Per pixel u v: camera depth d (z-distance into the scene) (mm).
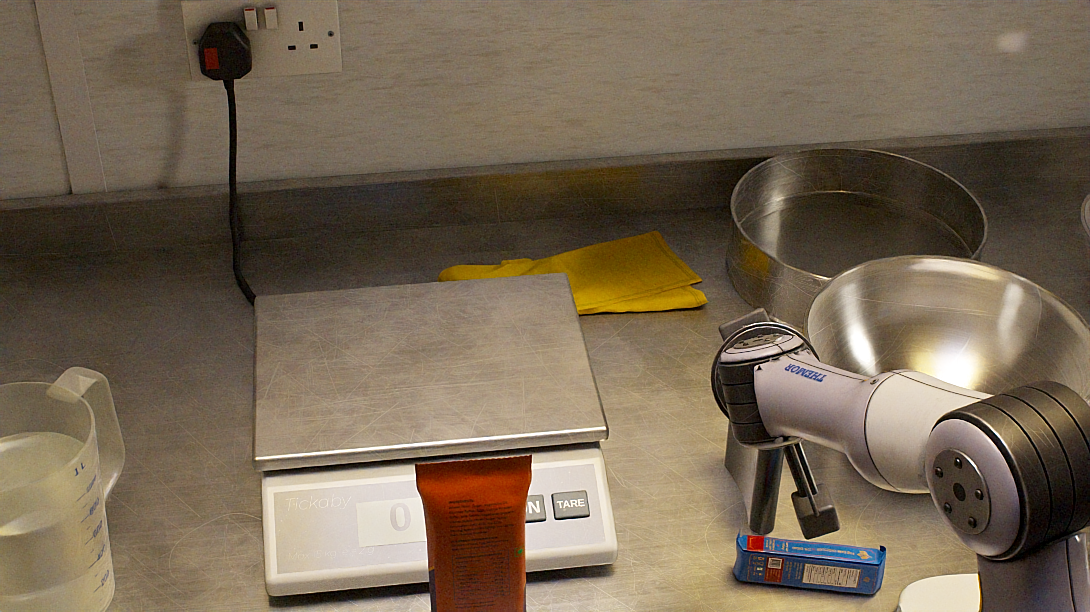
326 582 1139
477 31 1477
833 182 1600
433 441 1182
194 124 1492
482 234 1565
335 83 1488
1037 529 602
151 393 1355
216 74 1426
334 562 1141
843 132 1605
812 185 1599
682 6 1492
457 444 1183
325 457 1172
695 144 1588
